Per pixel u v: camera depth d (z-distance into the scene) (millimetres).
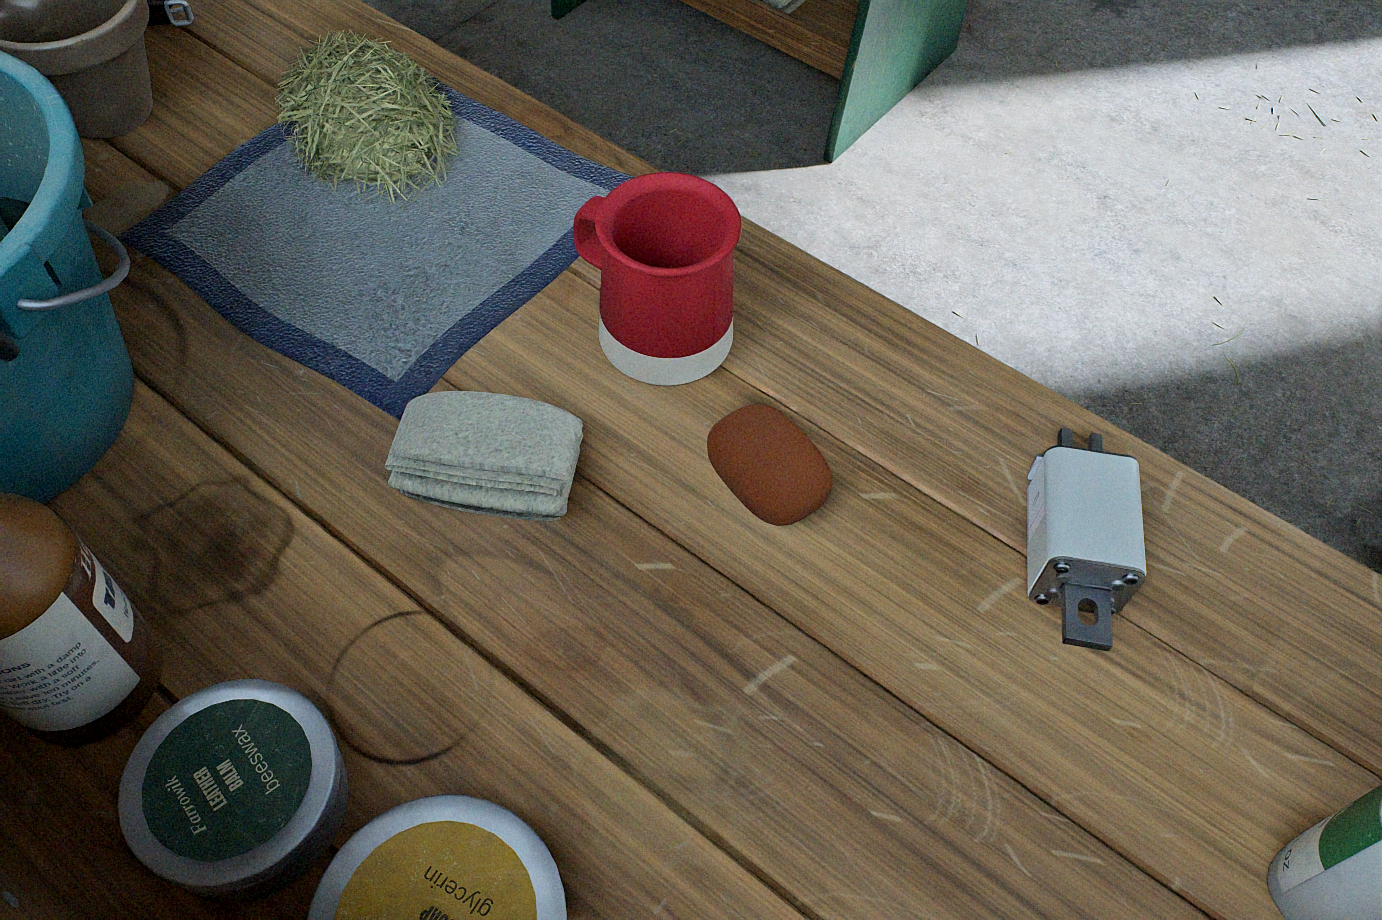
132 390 704
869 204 2142
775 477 647
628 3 2490
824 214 2122
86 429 652
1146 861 563
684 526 667
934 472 694
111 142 847
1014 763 589
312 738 544
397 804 568
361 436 697
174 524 657
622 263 645
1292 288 2048
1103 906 549
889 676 616
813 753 589
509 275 777
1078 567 604
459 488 649
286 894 541
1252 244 2110
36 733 569
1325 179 2222
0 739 581
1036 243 2095
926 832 567
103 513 660
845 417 717
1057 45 2448
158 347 733
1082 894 552
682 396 722
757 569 651
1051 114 2312
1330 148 2277
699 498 678
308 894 542
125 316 747
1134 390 1899
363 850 509
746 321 761
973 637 631
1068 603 610
